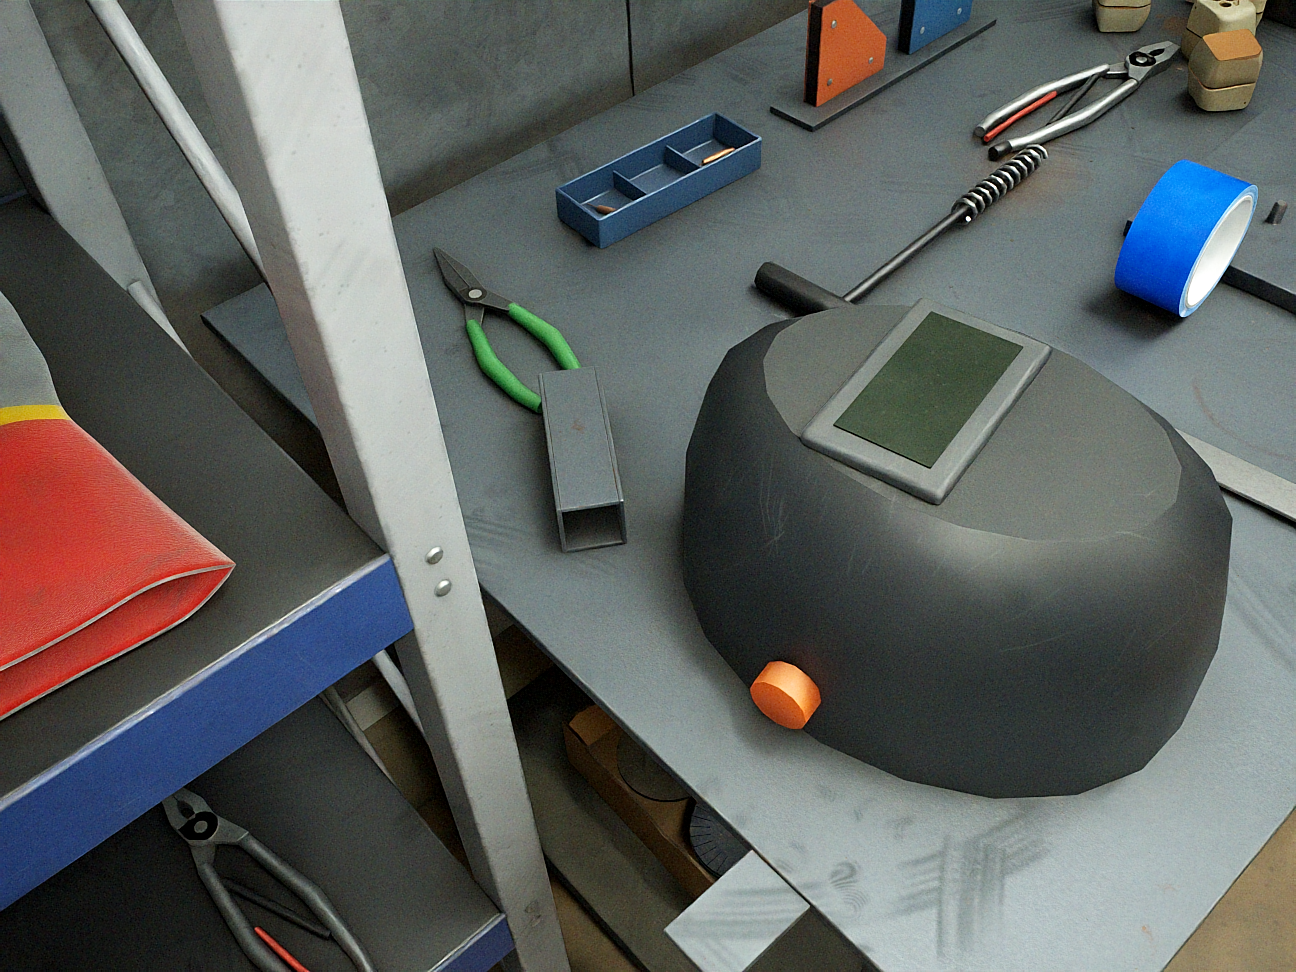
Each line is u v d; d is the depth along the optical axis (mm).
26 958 839
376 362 477
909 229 933
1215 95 1010
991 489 549
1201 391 799
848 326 630
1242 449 763
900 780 617
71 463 564
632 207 926
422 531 553
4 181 772
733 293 889
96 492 552
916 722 581
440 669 624
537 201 980
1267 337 833
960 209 923
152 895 866
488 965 869
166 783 527
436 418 519
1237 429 775
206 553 528
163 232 866
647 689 661
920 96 1064
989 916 568
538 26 996
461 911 848
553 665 1435
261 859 870
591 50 1049
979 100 1055
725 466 606
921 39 1102
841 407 578
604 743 1351
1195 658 565
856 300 863
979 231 928
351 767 929
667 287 897
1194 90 1027
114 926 852
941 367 592
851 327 629
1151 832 593
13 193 763
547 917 895
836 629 574
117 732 491
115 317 676
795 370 609
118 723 496
